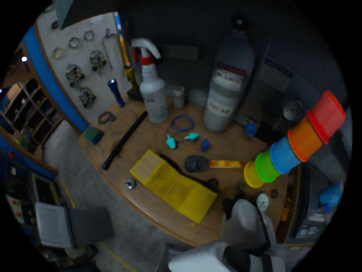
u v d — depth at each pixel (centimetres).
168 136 38.0
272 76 20.5
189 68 37.5
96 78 134.1
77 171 119.3
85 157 133.6
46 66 49.9
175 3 17.4
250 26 14.1
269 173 19.7
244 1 8.4
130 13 24.4
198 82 40.4
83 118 142.4
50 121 160.8
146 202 27.7
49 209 27.2
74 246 23.5
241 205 11.9
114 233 76.2
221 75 23.2
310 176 15.9
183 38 28.3
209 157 35.1
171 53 32.5
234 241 6.5
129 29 31.7
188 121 44.6
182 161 35.0
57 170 116.5
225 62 19.9
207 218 24.0
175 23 24.3
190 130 41.9
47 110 139.8
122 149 38.5
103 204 96.2
